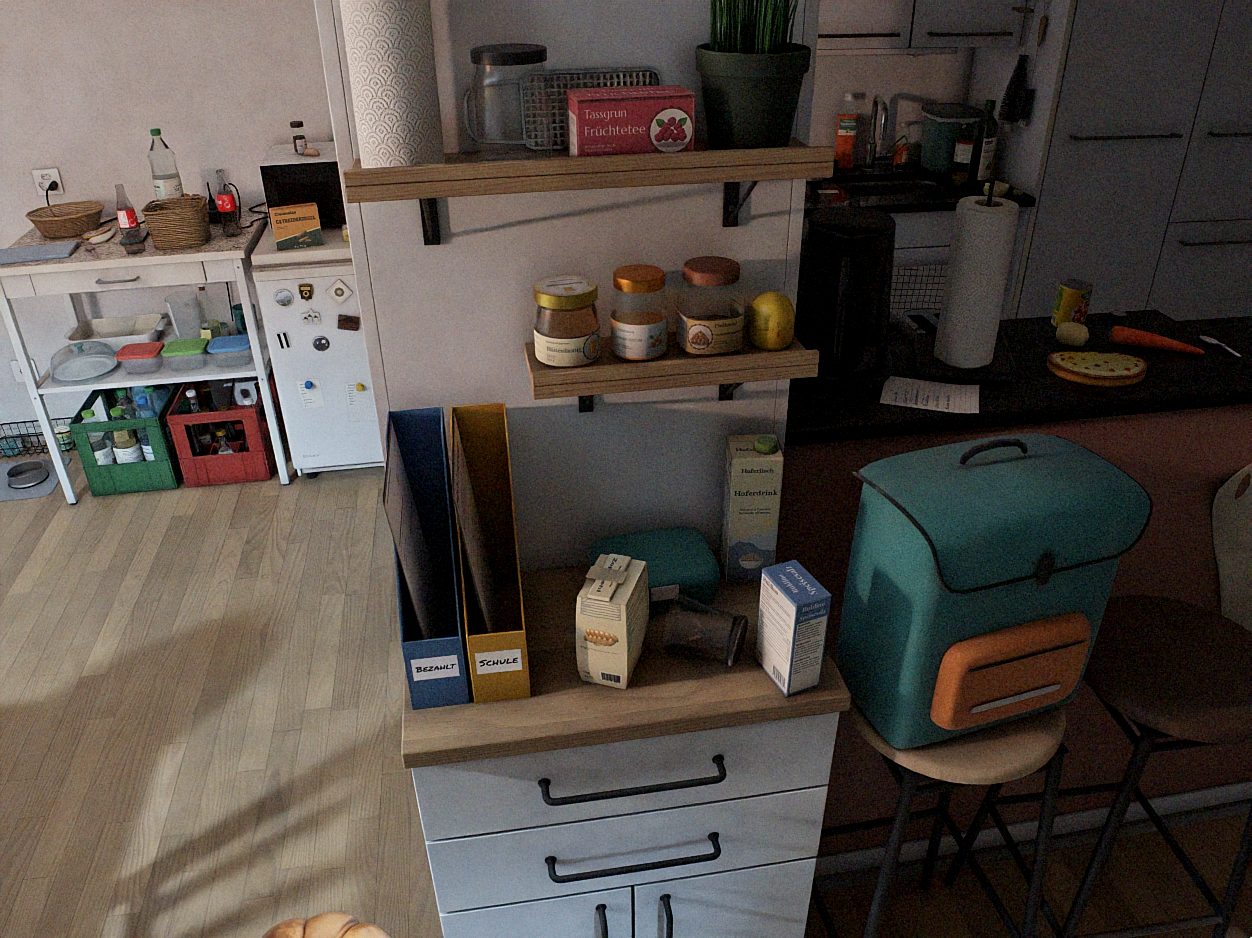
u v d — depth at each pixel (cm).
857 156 371.2
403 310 122.3
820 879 201.1
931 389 152.6
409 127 101.0
